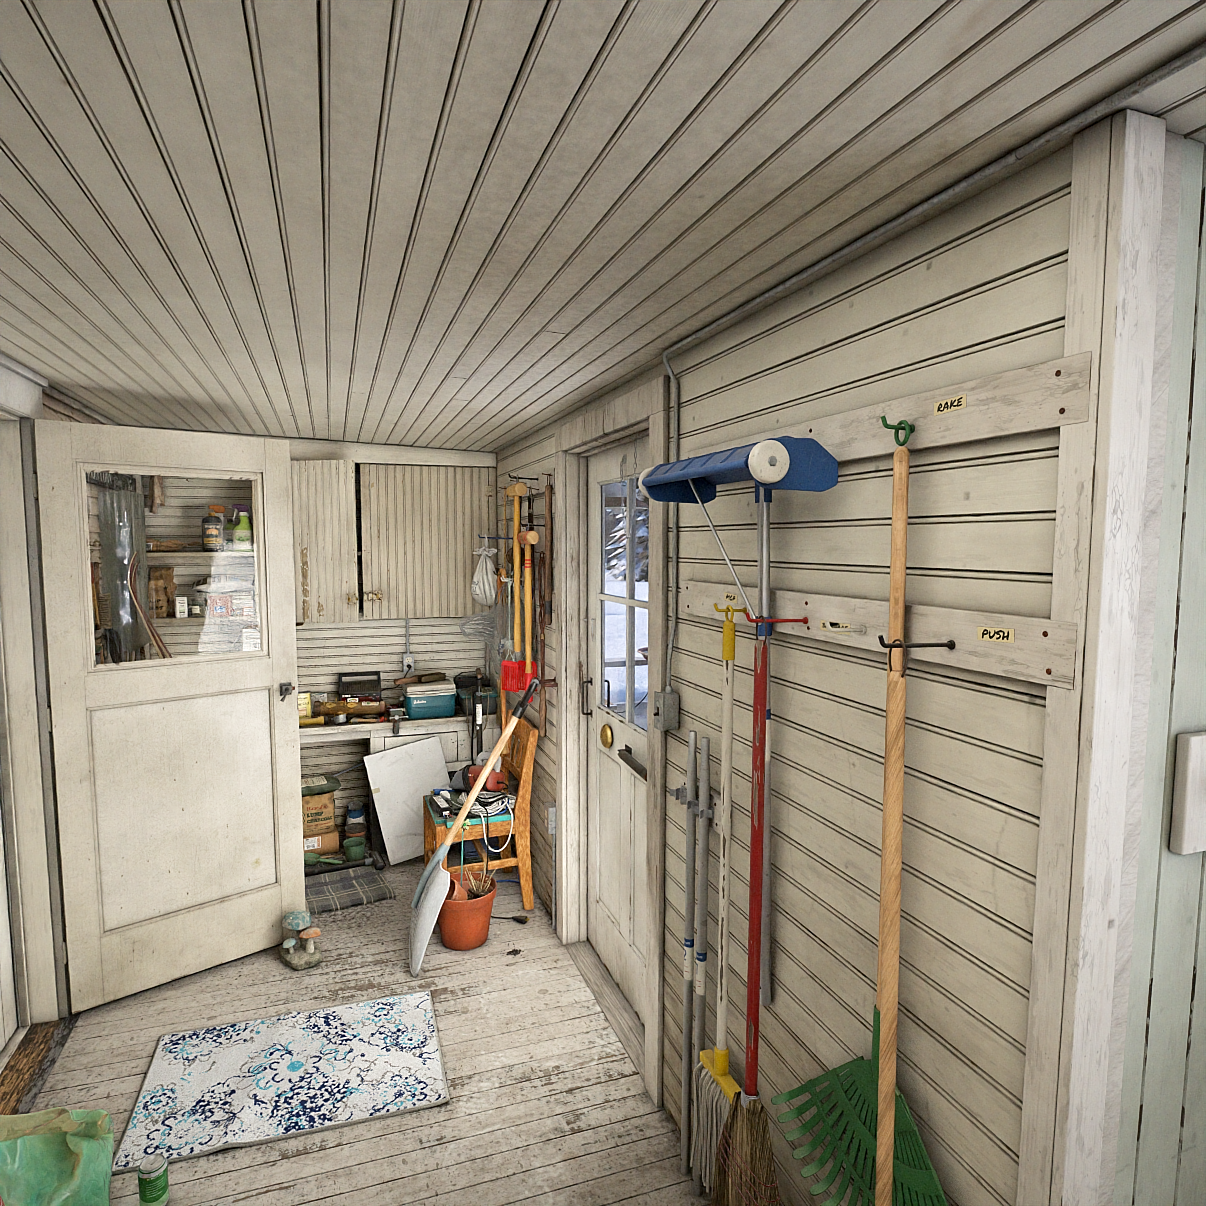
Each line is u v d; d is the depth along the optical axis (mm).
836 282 1389
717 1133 1746
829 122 919
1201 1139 1089
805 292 1480
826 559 1441
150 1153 2066
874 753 1338
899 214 1157
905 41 768
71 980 2637
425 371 2315
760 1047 1718
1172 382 942
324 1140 2127
